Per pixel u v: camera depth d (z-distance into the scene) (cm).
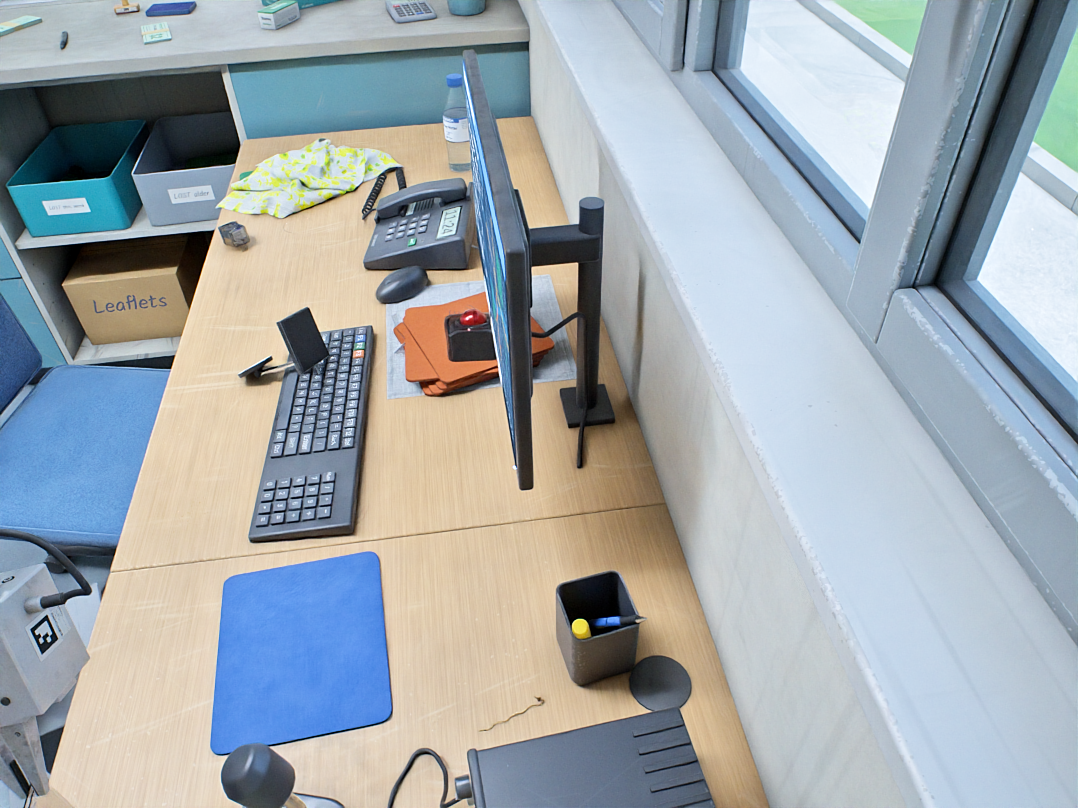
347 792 78.2
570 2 157.5
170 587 96.6
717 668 87.5
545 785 66.6
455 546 100.6
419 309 134.2
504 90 197.6
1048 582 49.9
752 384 71.0
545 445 113.6
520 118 198.9
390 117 197.9
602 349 129.5
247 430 117.0
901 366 64.4
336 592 95.3
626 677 86.9
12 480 147.5
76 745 82.0
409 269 141.3
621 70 128.9
